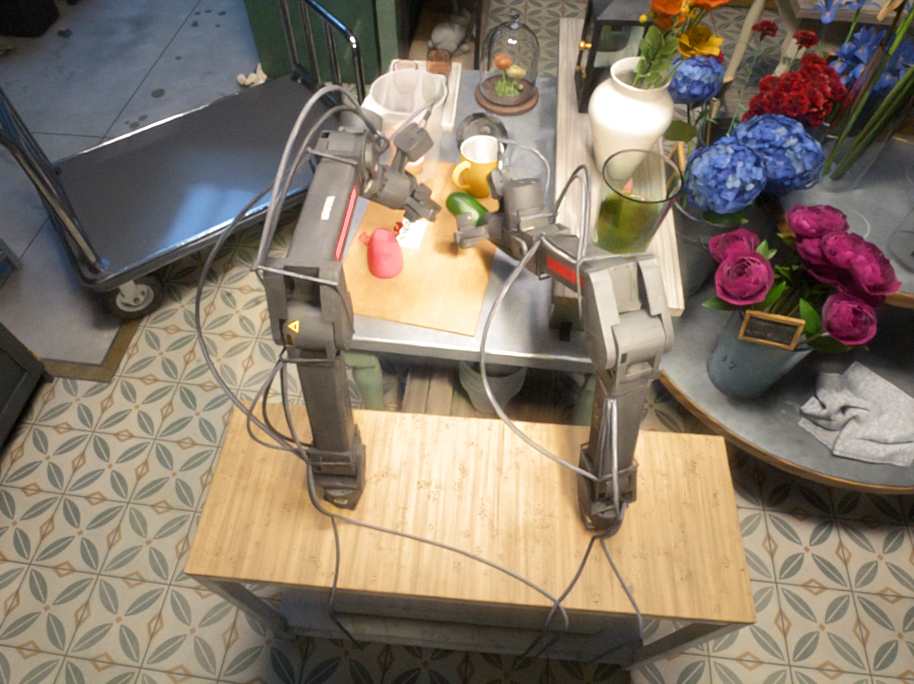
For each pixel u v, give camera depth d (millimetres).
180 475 1736
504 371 1620
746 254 1148
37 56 2964
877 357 1607
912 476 1417
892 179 1502
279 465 997
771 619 1519
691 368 1587
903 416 1468
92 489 1711
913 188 1484
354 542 927
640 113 971
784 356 1334
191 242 1864
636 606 869
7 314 2061
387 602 1310
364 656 1474
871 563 1595
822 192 1474
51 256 2211
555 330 1117
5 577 1573
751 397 1520
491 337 1108
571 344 1099
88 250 1722
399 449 1013
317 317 681
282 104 2246
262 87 2308
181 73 2870
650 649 1237
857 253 1183
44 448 1781
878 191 1477
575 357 1083
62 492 1705
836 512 1674
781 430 1486
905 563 1594
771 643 1488
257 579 896
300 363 718
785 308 1459
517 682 1442
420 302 1147
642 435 1028
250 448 1014
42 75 2870
